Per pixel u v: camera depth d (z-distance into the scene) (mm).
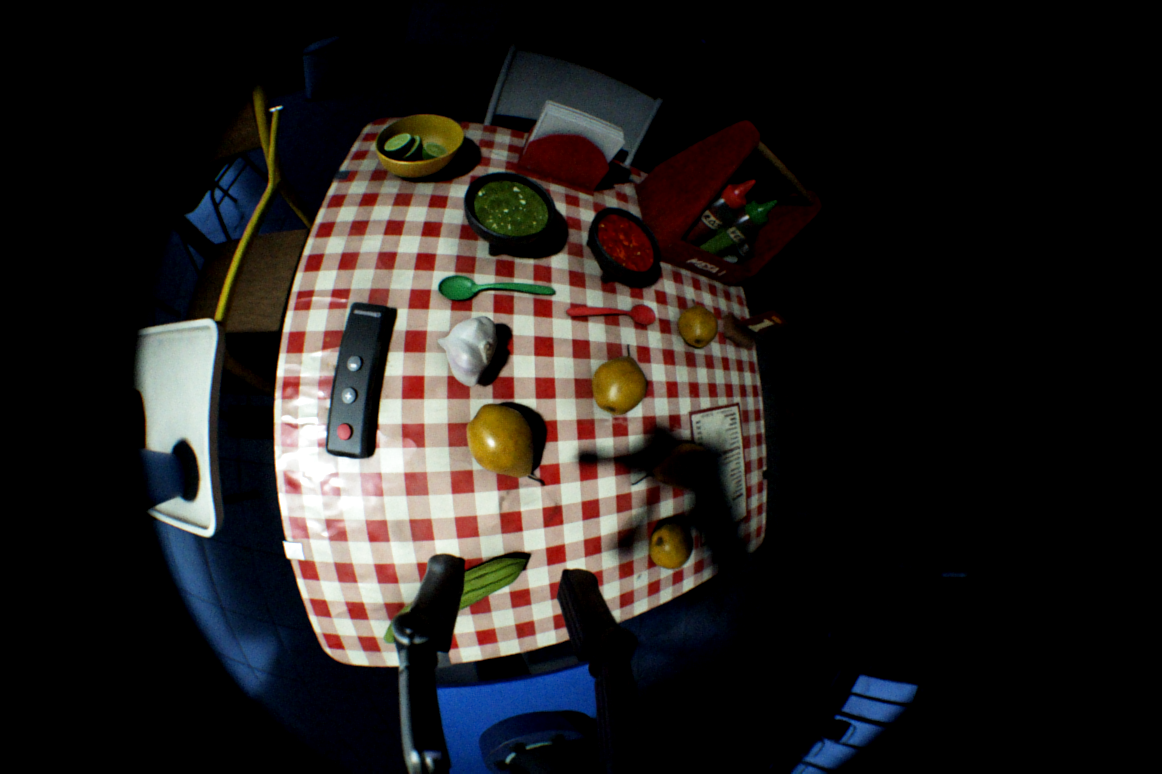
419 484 262
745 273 485
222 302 141
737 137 252
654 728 1102
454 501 276
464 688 234
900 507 958
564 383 350
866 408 1264
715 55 2952
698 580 411
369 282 257
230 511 467
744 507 480
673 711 1186
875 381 1205
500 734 211
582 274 383
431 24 562
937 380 1447
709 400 464
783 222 402
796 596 1186
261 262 276
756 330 492
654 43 2129
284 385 202
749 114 1671
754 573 1627
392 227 272
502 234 271
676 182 369
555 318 356
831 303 1467
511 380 322
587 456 351
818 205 327
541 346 343
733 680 1484
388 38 580
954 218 841
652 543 344
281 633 446
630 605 349
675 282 467
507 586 284
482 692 242
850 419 1375
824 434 1551
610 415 373
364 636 194
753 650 1615
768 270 1918
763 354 1912
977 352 931
